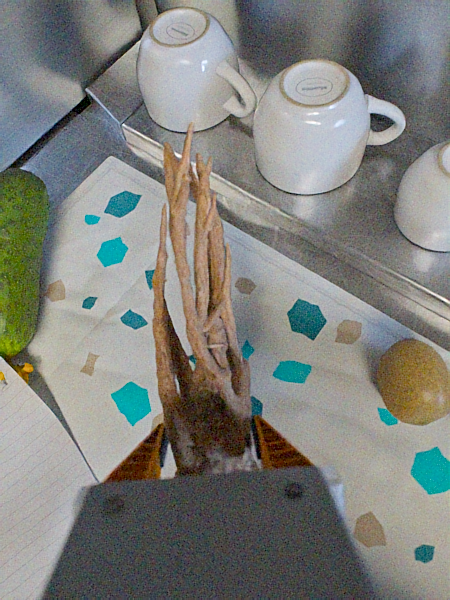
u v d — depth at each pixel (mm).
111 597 105
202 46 346
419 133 366
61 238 383
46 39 380
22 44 366
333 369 310
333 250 342
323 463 287
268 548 116
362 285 336
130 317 345
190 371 250
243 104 401
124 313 346
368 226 336
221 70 355
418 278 314
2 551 281
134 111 415
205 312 229
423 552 260
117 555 118
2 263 315
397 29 313
